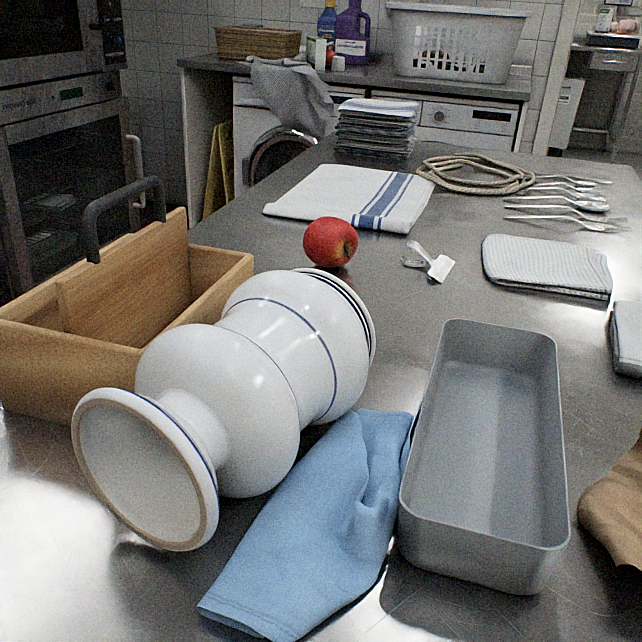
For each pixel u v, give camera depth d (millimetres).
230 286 552
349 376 440
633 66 4854
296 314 428
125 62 2499
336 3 2956
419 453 460
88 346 438
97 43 2317
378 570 372
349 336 435
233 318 424
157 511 386
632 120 5545
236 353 366
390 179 1144
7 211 2039
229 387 360
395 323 663
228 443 375
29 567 369
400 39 2509
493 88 2386
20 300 488
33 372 467
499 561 354
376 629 345
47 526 397
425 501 431
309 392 414
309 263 793
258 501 425
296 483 421
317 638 339
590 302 735
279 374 380
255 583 354
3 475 434
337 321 432
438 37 2455
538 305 721
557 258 830
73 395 466
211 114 3035
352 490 409
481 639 343
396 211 975
